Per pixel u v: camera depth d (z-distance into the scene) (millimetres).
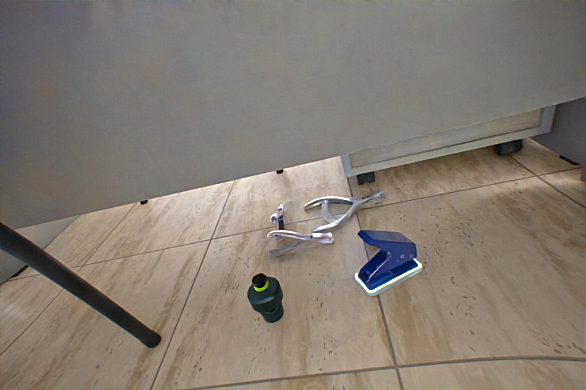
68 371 565
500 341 412
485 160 754
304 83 464
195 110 492
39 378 574
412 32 425
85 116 506
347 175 750
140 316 628
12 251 384
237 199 930
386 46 435
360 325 480
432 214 645
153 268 752
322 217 737
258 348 495
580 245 502
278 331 511
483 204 630
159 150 530
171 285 681
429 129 491
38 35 451
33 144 536
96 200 588
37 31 449
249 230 775
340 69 452
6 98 499
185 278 688
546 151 721
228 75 463
